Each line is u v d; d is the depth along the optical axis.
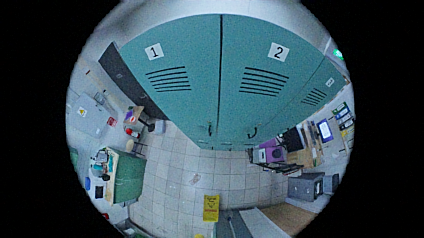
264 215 0.586
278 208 0.682
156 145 1.699
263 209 0.824
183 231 0.653
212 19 0.084
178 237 0.532
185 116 0.411
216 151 1.614
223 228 0.495
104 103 0.749
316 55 0.065
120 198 0.481
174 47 0.133
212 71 0.188
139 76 0.193
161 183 1.247
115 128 1.034
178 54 0.149
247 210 0.856
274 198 0.925
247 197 1.062
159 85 0.234
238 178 1.297
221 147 1.189
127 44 0.096
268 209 0.771
